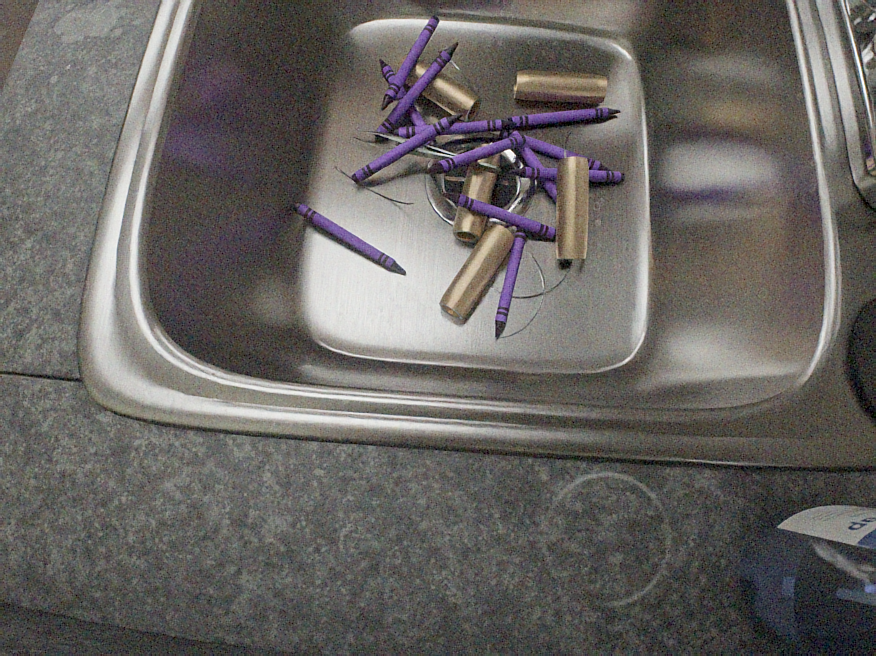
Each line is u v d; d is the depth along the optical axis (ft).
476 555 0.648
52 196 0.730
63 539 0.638
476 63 1.345
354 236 1.203
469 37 1.356
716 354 0.962
